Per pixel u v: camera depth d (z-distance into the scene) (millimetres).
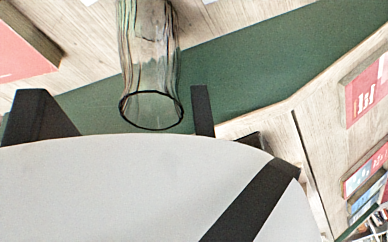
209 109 63
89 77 459
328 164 701
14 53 364
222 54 443
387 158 988
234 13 441
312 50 413
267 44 436
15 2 351
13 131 50
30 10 362
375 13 427
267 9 452
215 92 408
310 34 430
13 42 353
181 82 430
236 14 444
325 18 441
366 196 1103
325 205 914
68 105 450
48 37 393
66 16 378
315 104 482
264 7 448
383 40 498
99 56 435
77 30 396
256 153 51
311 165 636
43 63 384
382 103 684
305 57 409
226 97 400
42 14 369
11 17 346
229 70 424
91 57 432
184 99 412
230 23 453
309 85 382
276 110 382
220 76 421
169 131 389
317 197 773
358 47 399
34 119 52
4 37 346
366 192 1054
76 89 465
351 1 449
